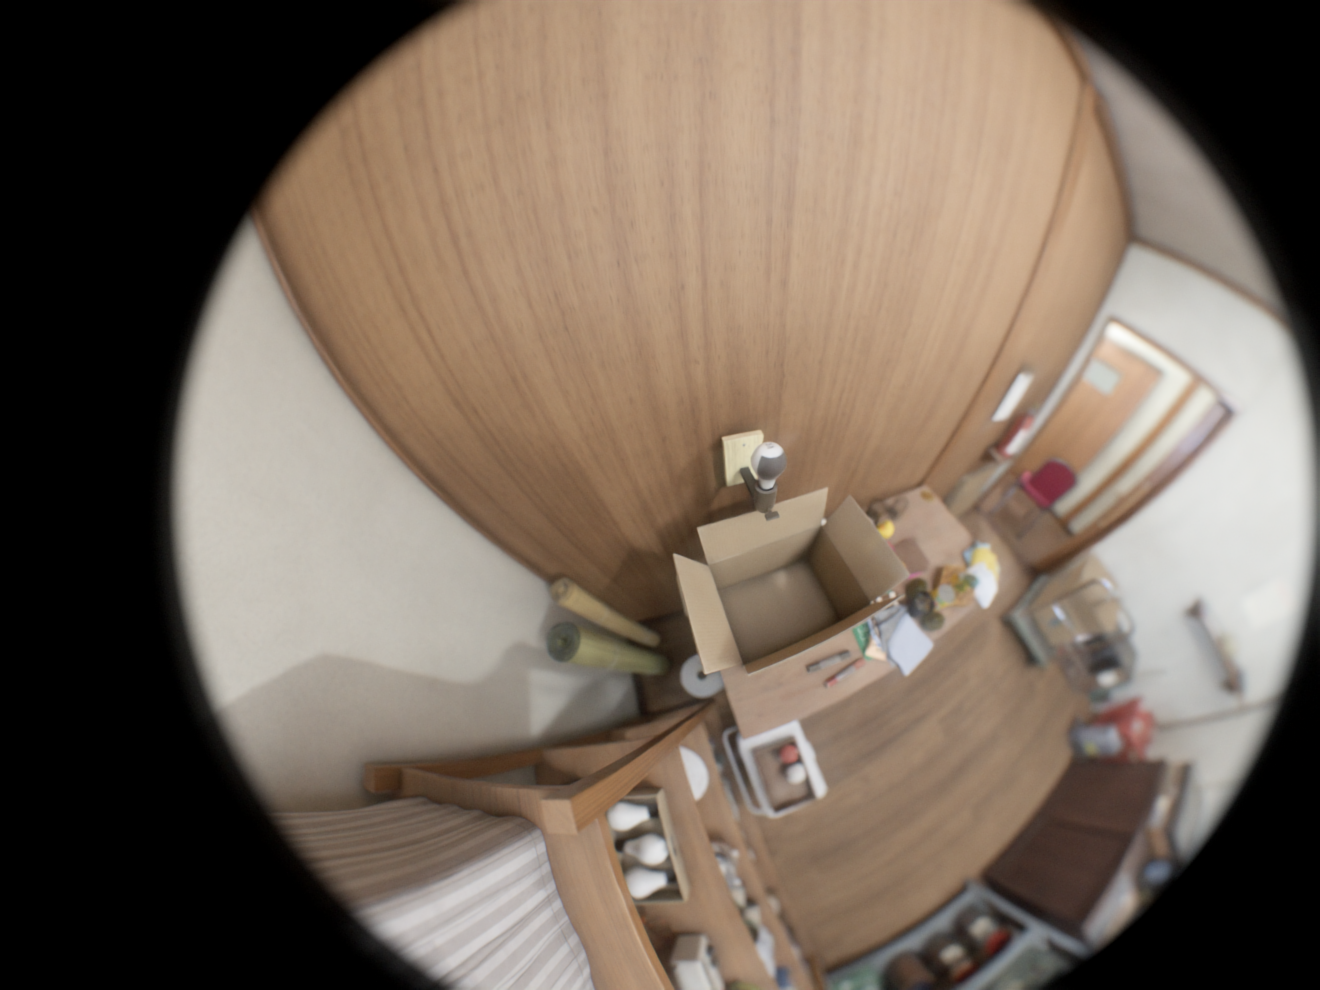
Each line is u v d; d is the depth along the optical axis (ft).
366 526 0.570
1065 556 3.946
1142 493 1.887
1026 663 3.396
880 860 1.554
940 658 3.937
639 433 1.629
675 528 2.583
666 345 1.258
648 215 0.722
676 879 0.599
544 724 1.451
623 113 0.320
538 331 0.918
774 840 2.051
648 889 0.496
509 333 0.850
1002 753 2.311
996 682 3.328
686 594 1.595
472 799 0.296
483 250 0.517
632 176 0.560
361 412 0.533
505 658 1.412
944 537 3.149
